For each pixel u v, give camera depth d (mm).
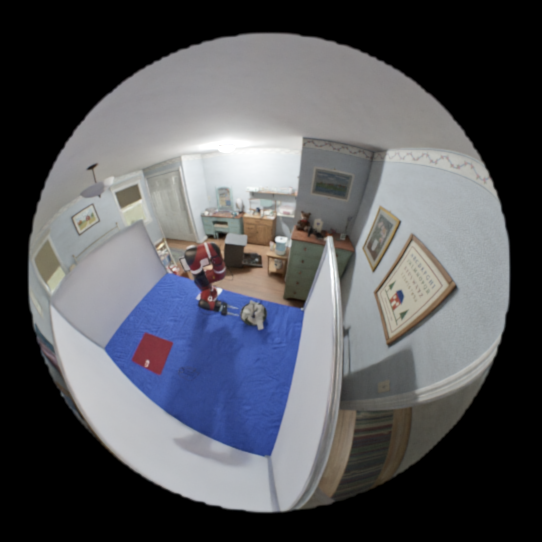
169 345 1019
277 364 991
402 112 186
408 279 620
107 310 908
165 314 1252
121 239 993
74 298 543
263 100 401
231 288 2604
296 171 2637
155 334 1075
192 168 2654
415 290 548
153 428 328
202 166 2933
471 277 211
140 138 525
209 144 1557
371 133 573
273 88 288
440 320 345
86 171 450
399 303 663
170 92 186
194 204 3150
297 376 775
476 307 165
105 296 887
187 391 770
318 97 321
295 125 798
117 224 2350
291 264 1929
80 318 591
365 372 785
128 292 1166
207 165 2911
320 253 1687
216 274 1178
